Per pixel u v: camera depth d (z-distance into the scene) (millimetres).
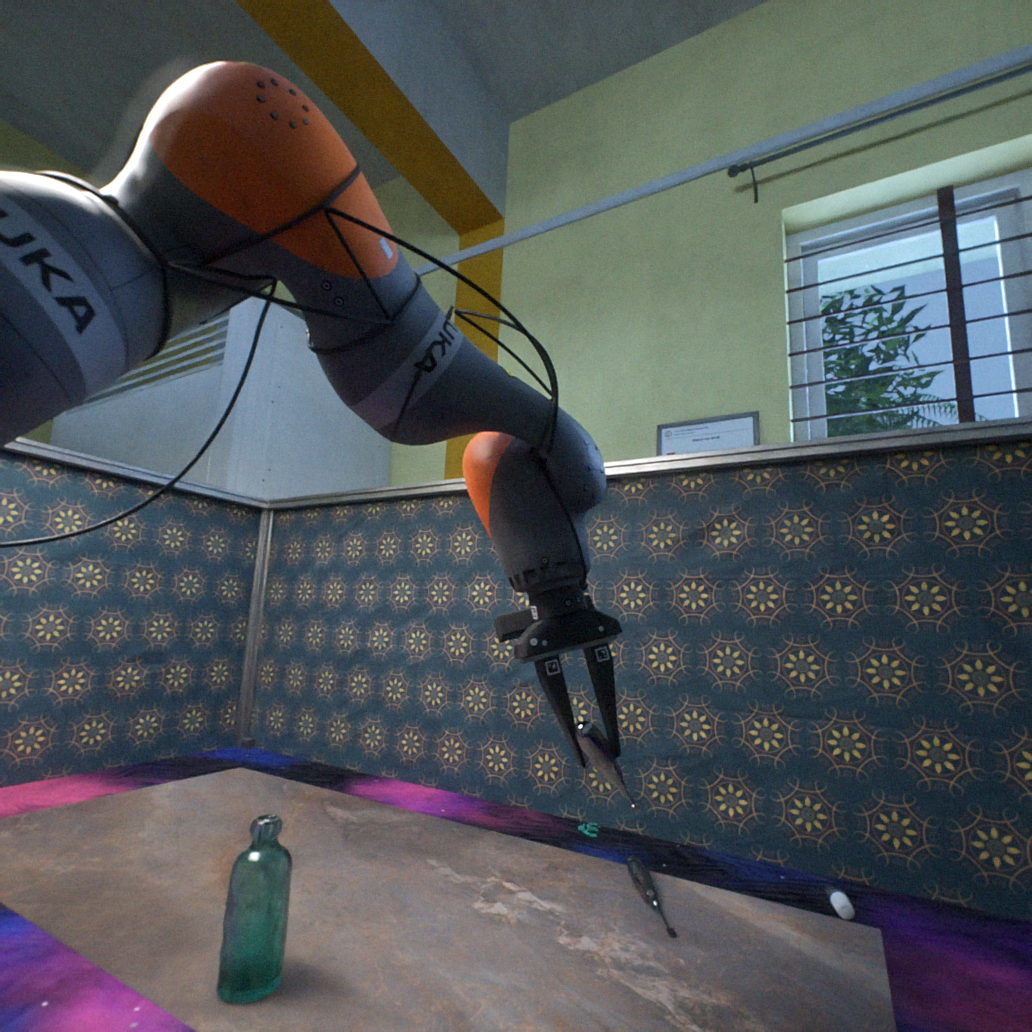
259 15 1755
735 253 2008
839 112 1906
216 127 390
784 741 1007
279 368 2181
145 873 843
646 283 2166
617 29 2227
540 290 2416
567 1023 562
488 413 554
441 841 1018
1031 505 894
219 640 1654
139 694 1458
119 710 1416
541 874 900
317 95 2564
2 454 1238
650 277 2162
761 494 1094
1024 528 893
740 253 1999
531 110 2592
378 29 1895
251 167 402
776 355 1880
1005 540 902
